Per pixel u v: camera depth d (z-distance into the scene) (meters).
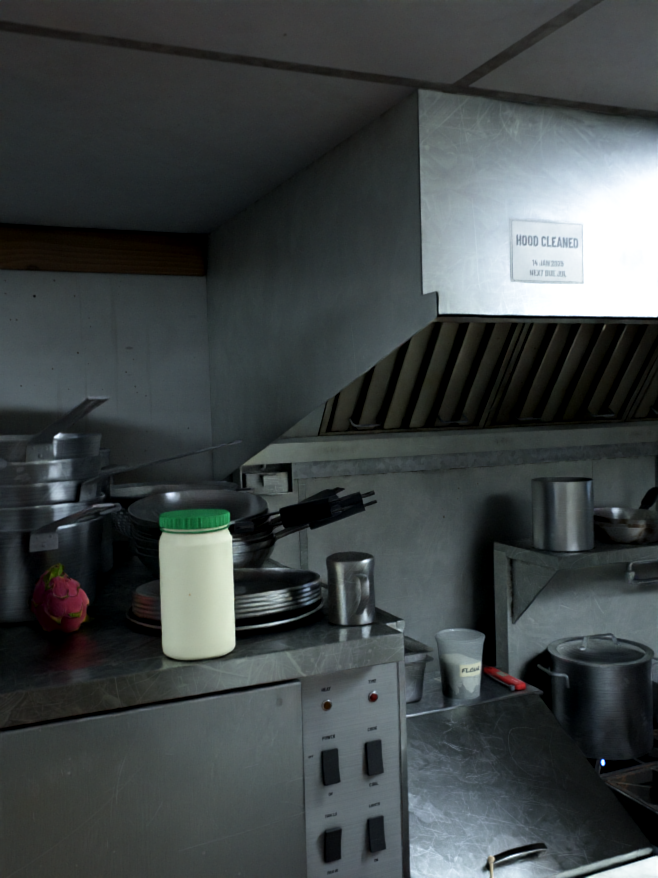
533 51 1.071
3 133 1.328
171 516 1.105
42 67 1.078
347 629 1.230
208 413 2.193
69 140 1.364
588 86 1.196
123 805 1.055
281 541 2.281
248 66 1.091
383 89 1.185
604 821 1.804
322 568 2.330
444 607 2.485
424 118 1.190
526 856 1.699
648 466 2.773
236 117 1.276
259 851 1.127
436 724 1.959
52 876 1.024
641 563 2.486
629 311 1.296
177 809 1.082
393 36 1.011
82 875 1.038
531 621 2.401
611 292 1.327
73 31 0.978
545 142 1.271
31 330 2.019
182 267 2.138
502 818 1.767
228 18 0.952
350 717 1.235
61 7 0.919
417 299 1.210
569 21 0.988
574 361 2.391
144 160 1.481
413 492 2.435
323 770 1.214
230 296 2.002
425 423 2.340
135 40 1.005
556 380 2.417
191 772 1.088
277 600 1.269
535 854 1.707
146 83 1.137
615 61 1.107
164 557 1.104
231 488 1.886
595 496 2.692
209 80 1.132
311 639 1.181
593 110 1.297
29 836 1.013
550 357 2.349
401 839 1.273
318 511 1.494
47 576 1.207
